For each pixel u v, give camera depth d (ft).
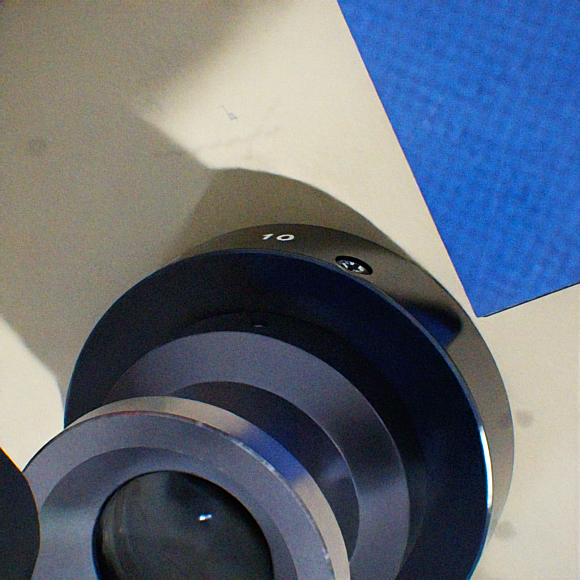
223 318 0.518
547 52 0.496
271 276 0.515
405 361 0.508
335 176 0.541
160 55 0.549
